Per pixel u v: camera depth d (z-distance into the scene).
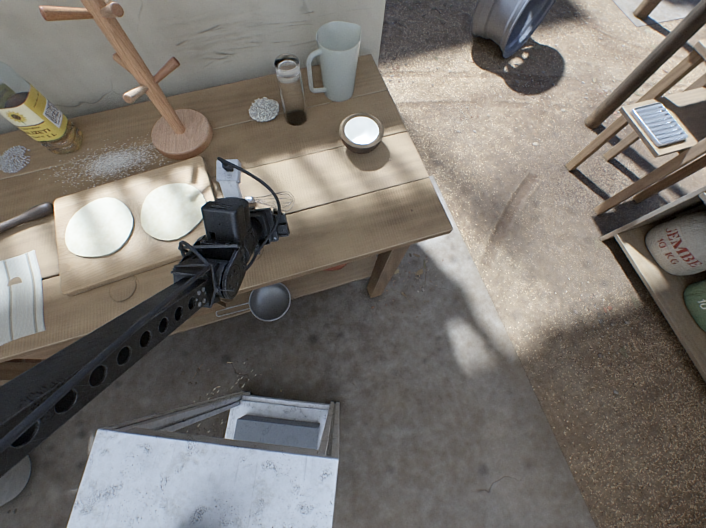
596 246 1.614
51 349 0.725
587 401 1.362
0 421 0.165
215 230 0.443
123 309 0.628
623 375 1.401
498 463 1.273
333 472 0.517
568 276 1.557
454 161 1.779
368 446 1.286
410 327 1.454
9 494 1.144
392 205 0.719
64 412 0.202
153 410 1.316
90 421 1.297
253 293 1.249
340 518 1.201
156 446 0.525
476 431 1.312
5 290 0.635
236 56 0.807
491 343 1.436
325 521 0.494
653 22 2.228
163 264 0.655
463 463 1.271
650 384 1.389
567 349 1.436
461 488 1.241
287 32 0.790
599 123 1.836
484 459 1.277
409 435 1.303
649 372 1.407
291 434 1.075
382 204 0.720
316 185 0.733
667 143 1.182
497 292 1.522
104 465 0.514
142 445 0.525
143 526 0.487
